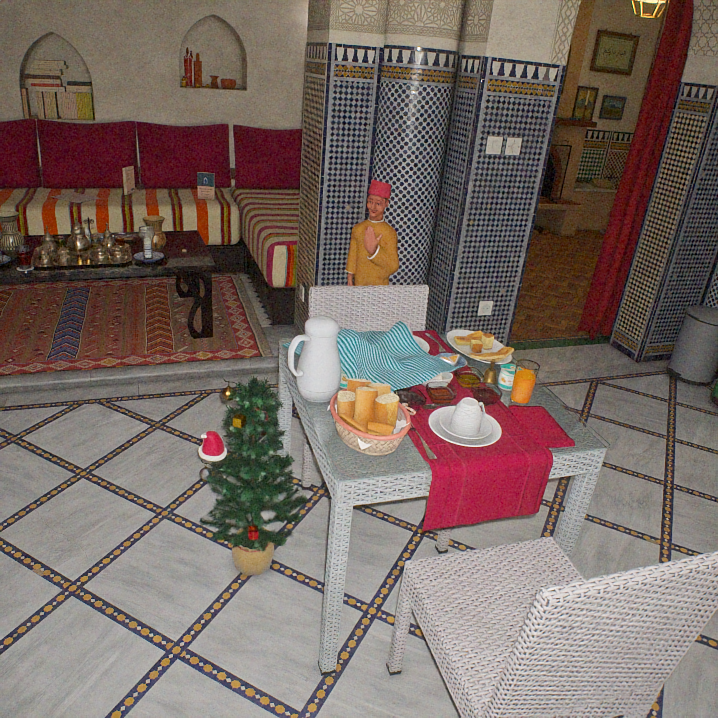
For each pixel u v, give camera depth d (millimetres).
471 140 2899
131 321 3786
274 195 4880
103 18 4335
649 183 3765
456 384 1912
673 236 3592
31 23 4207
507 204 3113
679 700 1772
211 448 1791
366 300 2258
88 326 3674
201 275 3471
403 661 1843
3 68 4280
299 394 1818
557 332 4311
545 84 2874
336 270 3389
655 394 3570
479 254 3200
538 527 2443
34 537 2171
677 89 3517
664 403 3477
